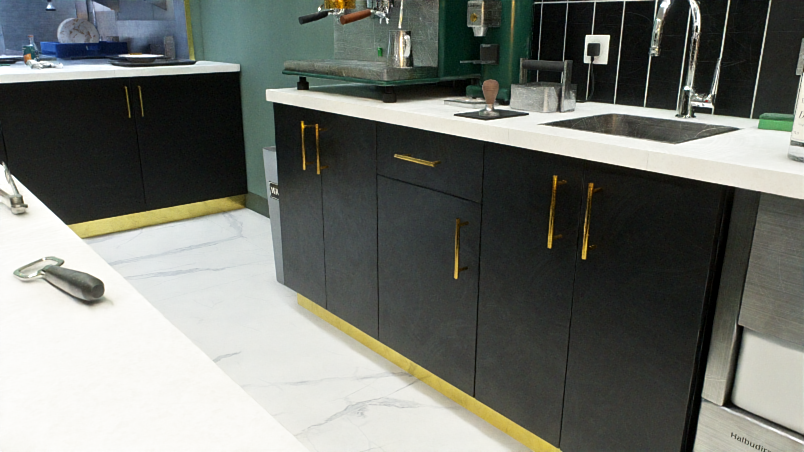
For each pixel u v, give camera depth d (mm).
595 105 1928
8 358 474
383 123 1919
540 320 1586
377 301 2132
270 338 2419
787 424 1213
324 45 3089
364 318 2216
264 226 3751
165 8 4496
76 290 560
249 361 2254
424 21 2060
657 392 1367
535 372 1634
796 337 1150
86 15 5917
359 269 2179
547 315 1565
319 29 3095
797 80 1551
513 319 1658
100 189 3487
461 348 1843
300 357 2281
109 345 493
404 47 1940
